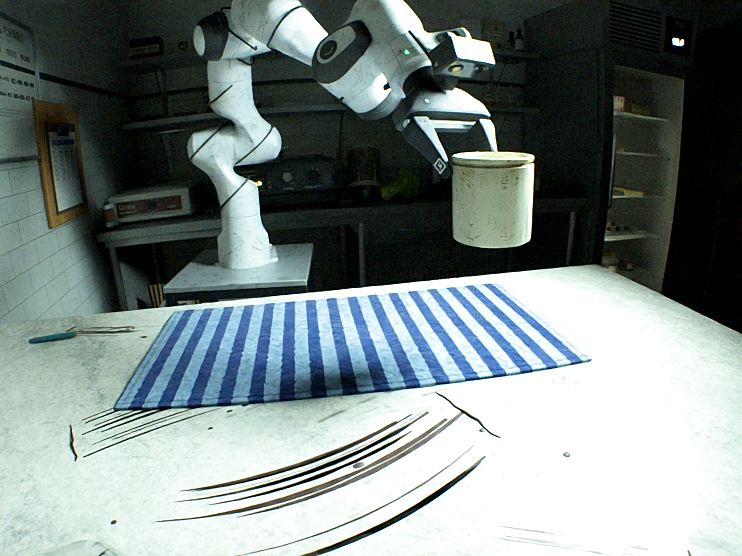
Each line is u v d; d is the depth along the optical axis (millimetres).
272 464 371
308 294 793
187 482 343
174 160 2139
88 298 1441
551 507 302
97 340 617
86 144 1450
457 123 522
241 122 988
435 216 1836
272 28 661
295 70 2115
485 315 664
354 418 437
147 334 640
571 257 2063
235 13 705
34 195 1067
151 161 2112
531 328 611
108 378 508
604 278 820
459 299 732
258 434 413
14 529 265
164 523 294
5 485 307
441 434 406
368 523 304
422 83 508
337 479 352
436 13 2141
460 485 338
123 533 277
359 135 2303
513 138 2482
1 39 869
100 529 277
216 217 1669
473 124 536
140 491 325
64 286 1252
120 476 340
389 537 290
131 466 355
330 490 339
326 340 603
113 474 341
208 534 288
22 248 996
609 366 500
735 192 2965
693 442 343
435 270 2670
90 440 385
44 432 387
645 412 401
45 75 1080
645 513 276
